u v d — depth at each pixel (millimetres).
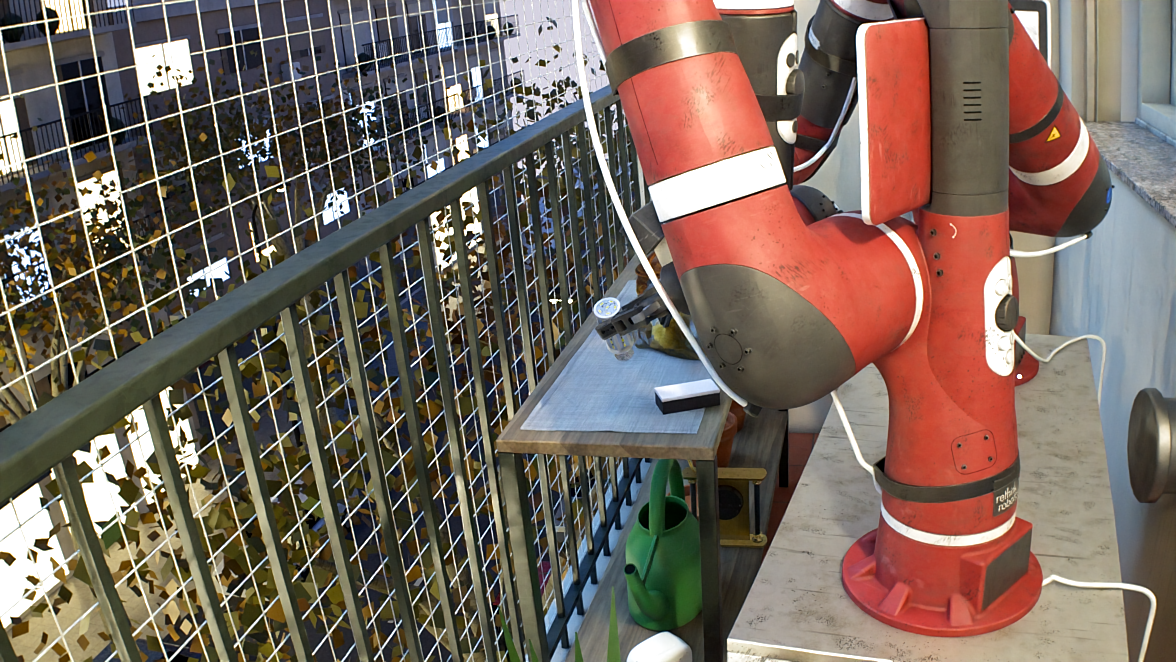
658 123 751
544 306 1725
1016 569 922
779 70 902
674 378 1454
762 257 747
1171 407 1330
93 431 657
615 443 1279
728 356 779
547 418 1368
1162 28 1991
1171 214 1353
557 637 1777
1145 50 2022
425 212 1193
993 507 875
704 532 1291
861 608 945
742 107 746
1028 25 1200
